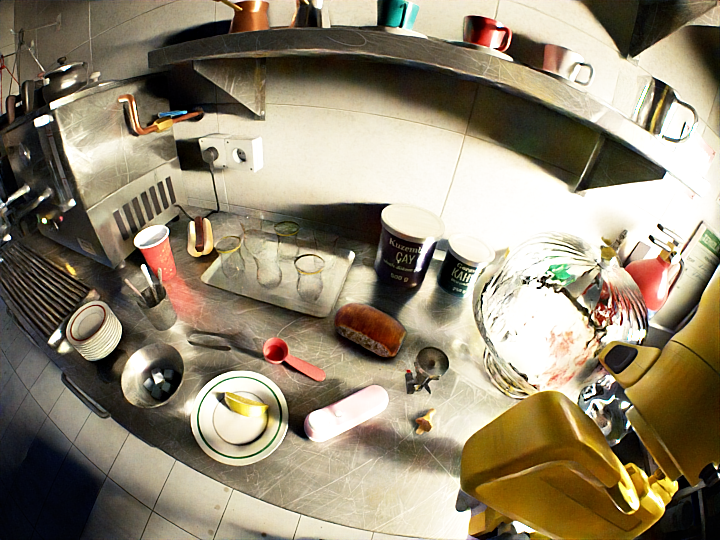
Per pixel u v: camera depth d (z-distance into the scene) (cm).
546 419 10.9
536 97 24.0
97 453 74.2
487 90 41.9
